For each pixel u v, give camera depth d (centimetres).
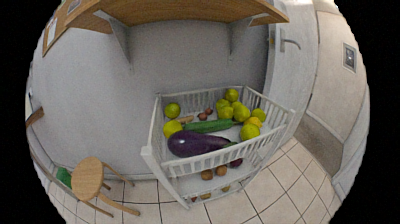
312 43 35.9
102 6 7.3
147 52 33.5
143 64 35.2
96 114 36.9
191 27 33.0
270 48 32.4
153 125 23.4
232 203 53.7
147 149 15.5
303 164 62.9
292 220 21.0
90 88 30.6
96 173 30.4
